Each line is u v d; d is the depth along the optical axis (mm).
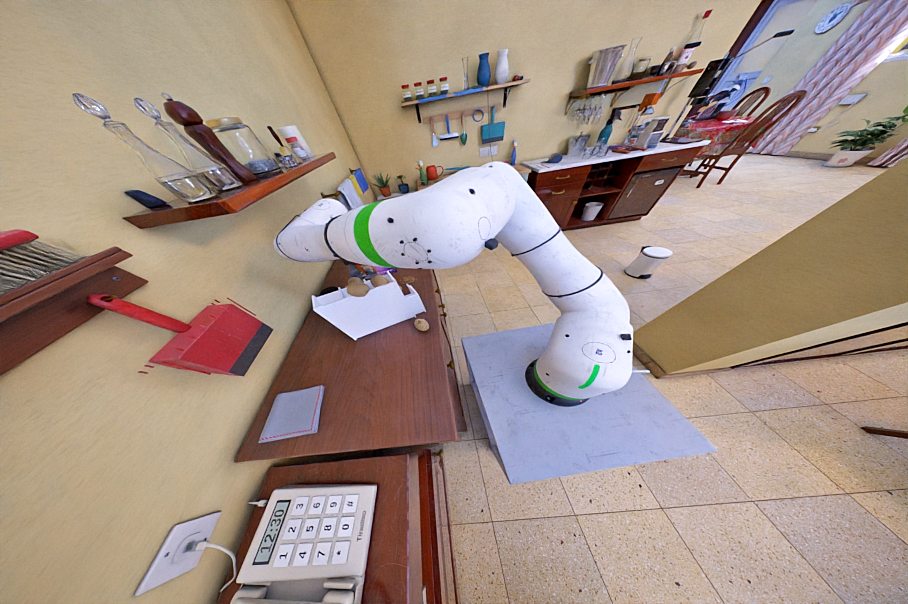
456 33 1370
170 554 327
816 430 896
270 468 497
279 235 458
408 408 461
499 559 759
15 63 298
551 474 407
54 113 321
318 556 359
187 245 451
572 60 1519
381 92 1573
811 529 715
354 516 396
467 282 1988
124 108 402
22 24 311
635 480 860
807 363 1089
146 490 323
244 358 453
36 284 239
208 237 497
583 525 791
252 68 790
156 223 377
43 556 241
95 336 310
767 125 2376
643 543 742
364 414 464
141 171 405
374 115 1680
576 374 339
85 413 288
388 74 1498
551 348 404
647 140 1792
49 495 252
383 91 1569
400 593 340
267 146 771
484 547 785
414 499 473
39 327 262
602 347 350
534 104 1709
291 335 675
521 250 382
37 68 315
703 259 1775
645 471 876
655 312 1449
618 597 671
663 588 672
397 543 381
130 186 385
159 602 311
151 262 389
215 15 674
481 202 229
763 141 3327
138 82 433
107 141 369
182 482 363
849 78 2591
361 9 1263
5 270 240
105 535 281
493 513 846
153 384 356
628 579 693
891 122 2421
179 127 491
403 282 819
